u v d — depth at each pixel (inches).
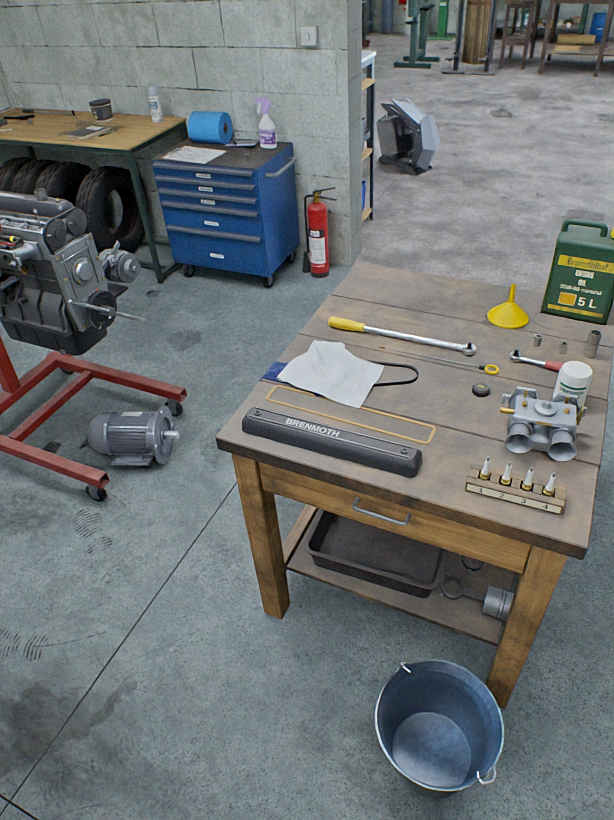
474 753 63.13
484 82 282.02
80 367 112.64
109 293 82.66
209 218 134.04
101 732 68.43
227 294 143.08
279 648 75.03
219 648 75.50
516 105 249.75
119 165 161.59
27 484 99.37
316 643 75.24
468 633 66.02
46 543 89.77
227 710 69.57
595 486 49.70
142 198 134.96
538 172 190.71
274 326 131.19
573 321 68.22
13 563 87.31
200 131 133.03
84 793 63.63
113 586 83.37
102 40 139.95
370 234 163.14
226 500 94.14
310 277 146.89
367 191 186.61
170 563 85.75
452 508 49.02
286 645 75.28
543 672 70.59
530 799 60.70
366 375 62.65
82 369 112.77
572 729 65.54
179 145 137.07
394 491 50.80
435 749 64.73
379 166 202.93
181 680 72.62
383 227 166.03
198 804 62.28
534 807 60.13
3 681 73.70
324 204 136.20
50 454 94.72
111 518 92.74
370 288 76.55
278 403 60.26
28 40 148.62
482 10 295.72
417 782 54.51
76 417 111.81
